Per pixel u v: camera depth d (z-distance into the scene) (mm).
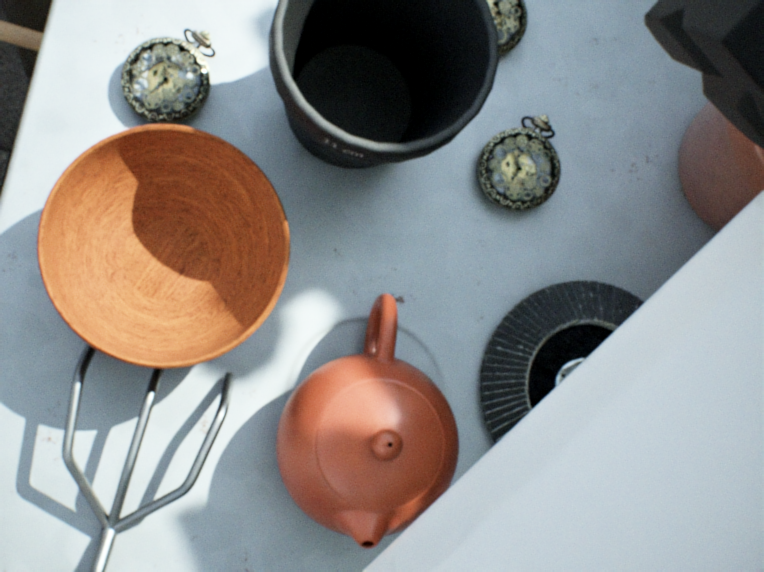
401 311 596
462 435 592
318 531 569
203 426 566
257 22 604
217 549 558
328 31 585
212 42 598
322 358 583
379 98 605
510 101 627
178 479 560
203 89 577
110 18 589
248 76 599
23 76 1422
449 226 608
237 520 562
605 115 637
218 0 602
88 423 555
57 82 578
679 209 637
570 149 630
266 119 597
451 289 603
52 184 570
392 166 607
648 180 636
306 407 526
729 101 93
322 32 582
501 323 597
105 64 584
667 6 89
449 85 562
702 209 625
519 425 50
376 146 502
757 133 93
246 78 598
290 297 585
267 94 599
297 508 569
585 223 625
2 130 1406
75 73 581
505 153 611
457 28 547
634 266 627
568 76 636
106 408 558
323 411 519
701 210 627
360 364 536
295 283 587
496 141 606
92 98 580
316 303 587
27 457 547
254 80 599
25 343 555
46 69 578
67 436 521
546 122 614
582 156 630
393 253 600
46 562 541
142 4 593
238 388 572
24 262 561
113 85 584
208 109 592
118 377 561
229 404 547
